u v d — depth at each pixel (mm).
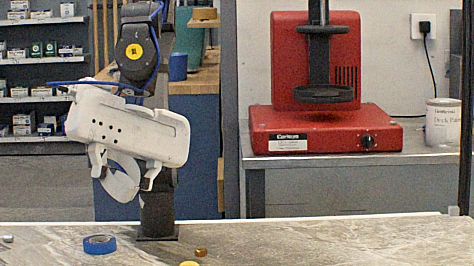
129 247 1447
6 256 1394
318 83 2339
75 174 5606
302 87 2311
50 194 5081
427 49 2677
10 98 6171
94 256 1399
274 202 2768
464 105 1537
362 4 2647
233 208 2769
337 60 2369
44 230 1547
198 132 3234
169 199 1486
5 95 6300
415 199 2772
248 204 2695
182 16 3726
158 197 1473
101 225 1579
